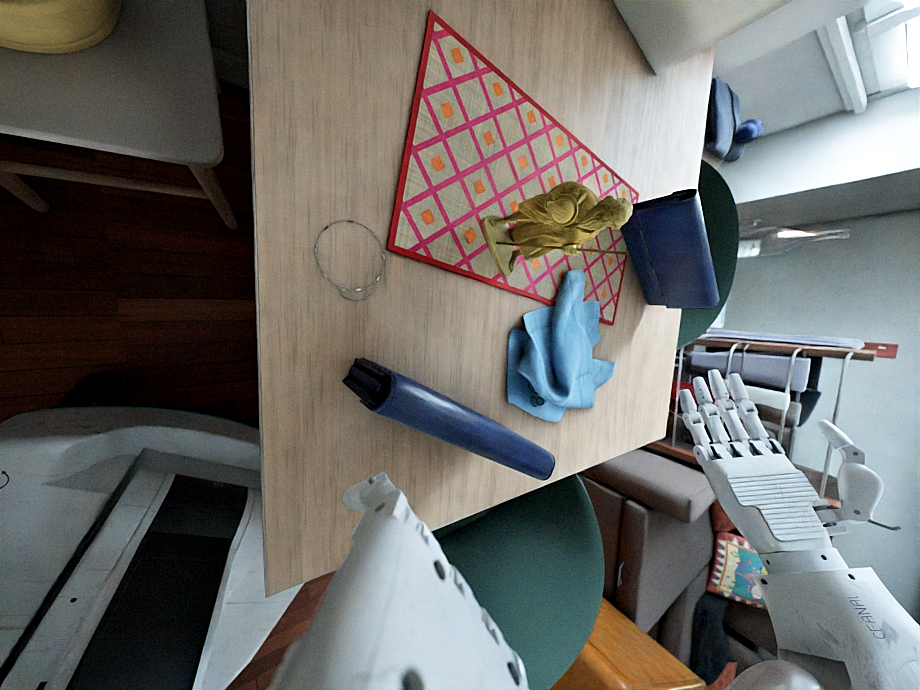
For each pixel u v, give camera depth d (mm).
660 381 646
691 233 423
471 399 370
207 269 791
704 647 2057
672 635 2018
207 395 822
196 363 801
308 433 272
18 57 339
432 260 315
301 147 243
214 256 795
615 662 979
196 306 788
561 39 380
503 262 359
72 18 329
